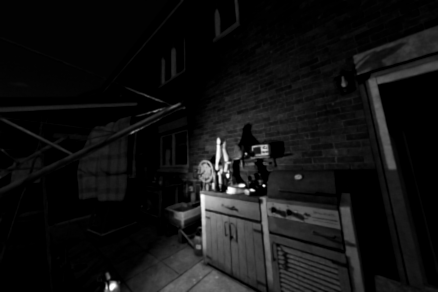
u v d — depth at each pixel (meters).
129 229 2.934
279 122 2.103
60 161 0.414
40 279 1.675
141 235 2.873
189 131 3.364
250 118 2.402
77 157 0.428
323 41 1.848
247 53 2.545
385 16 1.518
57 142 0.910
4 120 0.399
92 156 0.734
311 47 1.930
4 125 3.287
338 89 1.712
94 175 0.723
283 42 2.166
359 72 1.606
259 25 2.441
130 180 3.903
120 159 0.637
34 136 0.411
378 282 1.148
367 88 1.593
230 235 1.700
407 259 1.332
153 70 4.772
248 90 2.471
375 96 1.549
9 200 3.204
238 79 2.620
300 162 1.894
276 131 2.124
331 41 1.793
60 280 1.645
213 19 3.194
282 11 2.214
